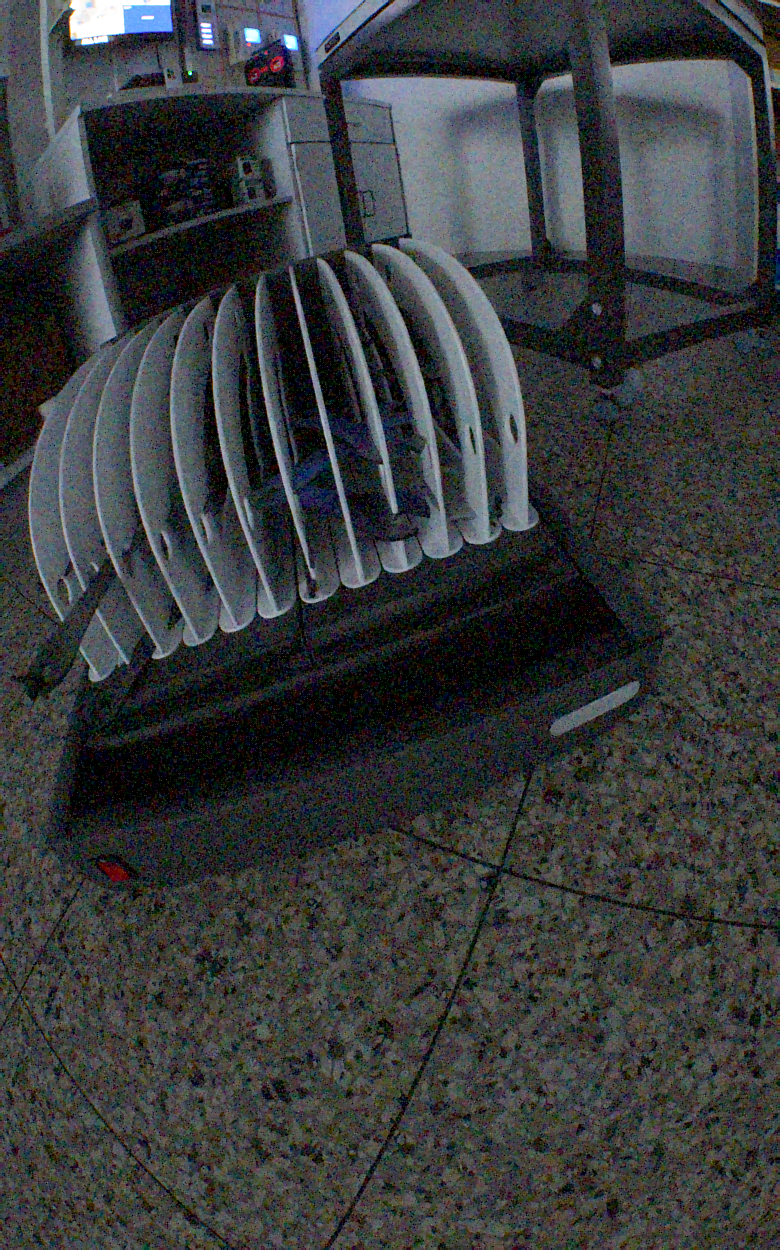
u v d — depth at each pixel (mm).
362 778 259
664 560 445
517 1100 167
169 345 348
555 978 216
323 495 328
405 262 335
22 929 231
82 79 703
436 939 244
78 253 706
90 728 290
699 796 274
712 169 1217
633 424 663
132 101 629
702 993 184
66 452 249
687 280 1003
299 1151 149
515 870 269
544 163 1512
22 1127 99
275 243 1392
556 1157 137
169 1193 109
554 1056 182
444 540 323
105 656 302
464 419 307
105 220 753
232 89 869
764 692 316
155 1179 114
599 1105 155
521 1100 167
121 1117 142
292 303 451
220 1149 143
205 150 1229
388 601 307
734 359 862
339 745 263
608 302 552
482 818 298
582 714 293
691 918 219
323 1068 190
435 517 330
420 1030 205
